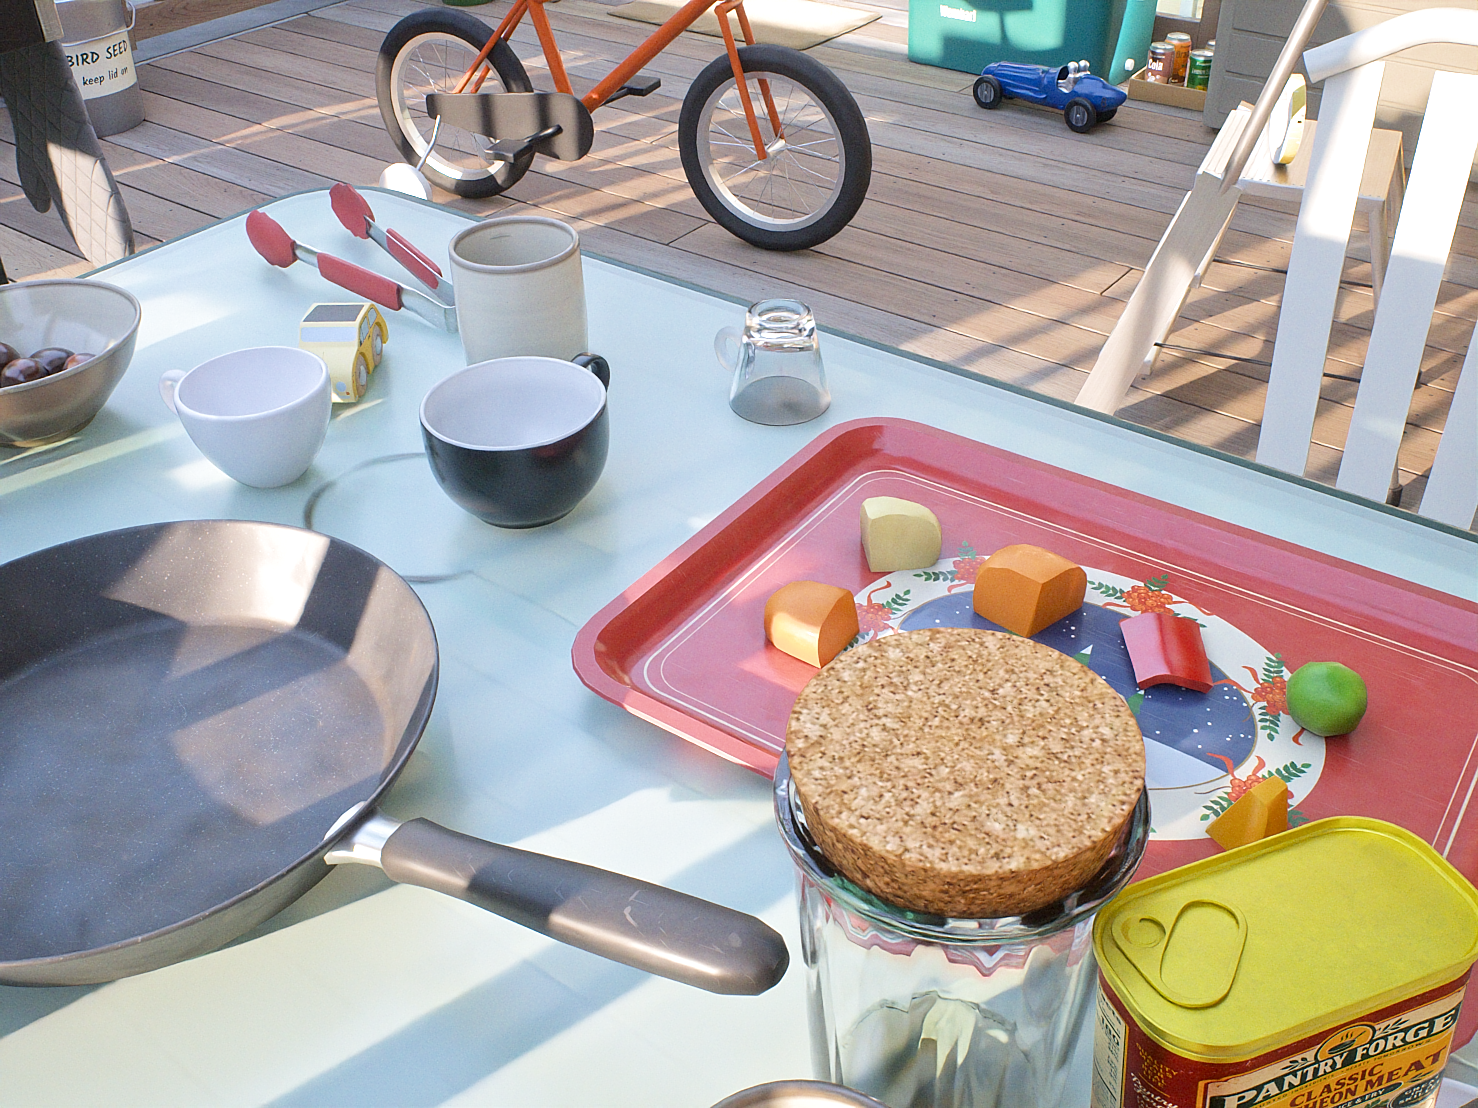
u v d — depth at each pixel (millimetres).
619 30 4094
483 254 899
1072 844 366
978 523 771
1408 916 371
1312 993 354
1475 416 1208
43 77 1434
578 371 795
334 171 3225
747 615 710
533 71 3796
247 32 4190
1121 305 2582
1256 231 2842
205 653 693
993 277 2689
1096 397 2148
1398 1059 369
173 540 708
